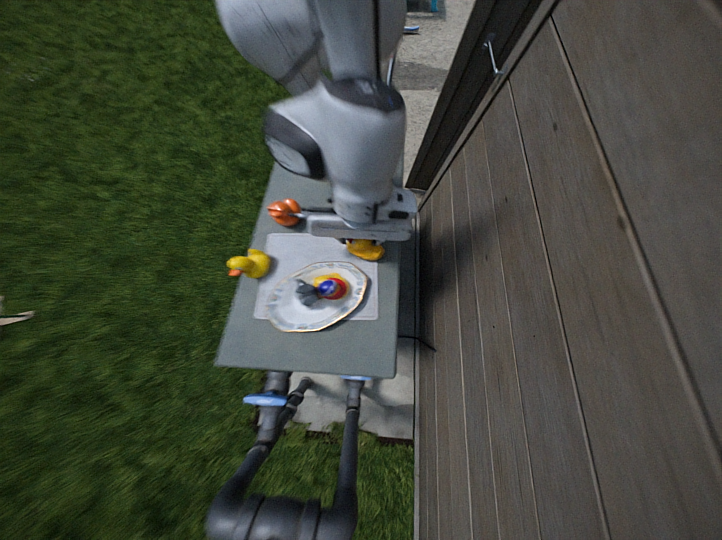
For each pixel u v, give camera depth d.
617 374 0.251
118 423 1.008
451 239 0.787
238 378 1.064
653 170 0.237
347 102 0.156
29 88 1.851
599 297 0.278
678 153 0.218
